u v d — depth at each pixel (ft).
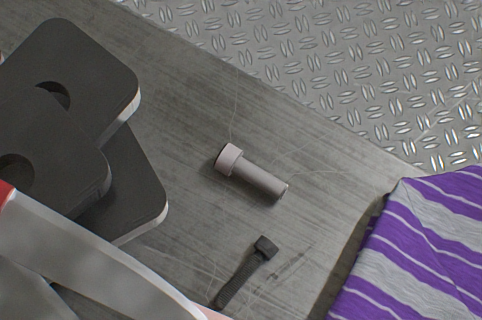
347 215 1.537
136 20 1.617
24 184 1.359
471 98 4.611
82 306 1.482
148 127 1.565
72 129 1.341
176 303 1.226
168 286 1.234
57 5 1.619
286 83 4.599
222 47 4.639
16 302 1.252
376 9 4.723
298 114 1.581
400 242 1.466
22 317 1.247
